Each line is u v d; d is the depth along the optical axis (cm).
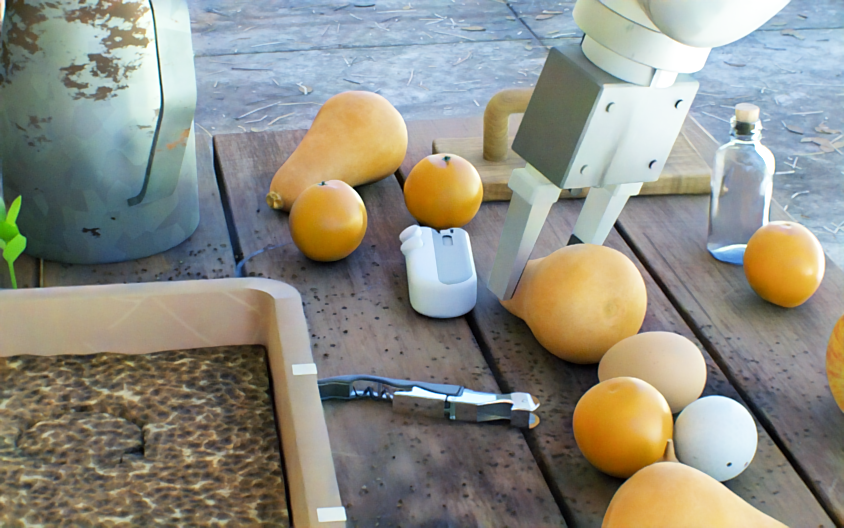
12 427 70.9
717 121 412.6
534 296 100.6
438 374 101.4
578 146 97.6
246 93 430.4
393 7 503.0
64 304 76.5
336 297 111.0
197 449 69.5
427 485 89.7
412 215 120.2
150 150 109.9
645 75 97.3
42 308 76.4
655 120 100.7
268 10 500.2
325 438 65.2
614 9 95.2
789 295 107.5
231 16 494.6
